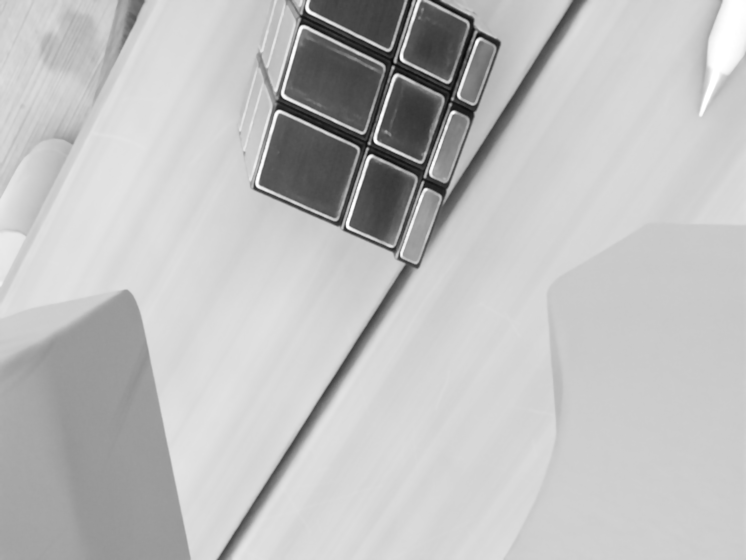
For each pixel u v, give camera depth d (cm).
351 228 27.7
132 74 31.5
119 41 77.3
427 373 36.4
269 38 29.4
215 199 33.2
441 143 27.2
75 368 8.0
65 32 114.7
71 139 119.2
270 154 26.7
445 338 35.9
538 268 35.3
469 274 35.1
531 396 37.2
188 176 32.8
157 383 35.4
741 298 5.4
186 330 34.8
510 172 33.9
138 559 9.1
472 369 36.5
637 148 34.1
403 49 26.2
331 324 35.3
